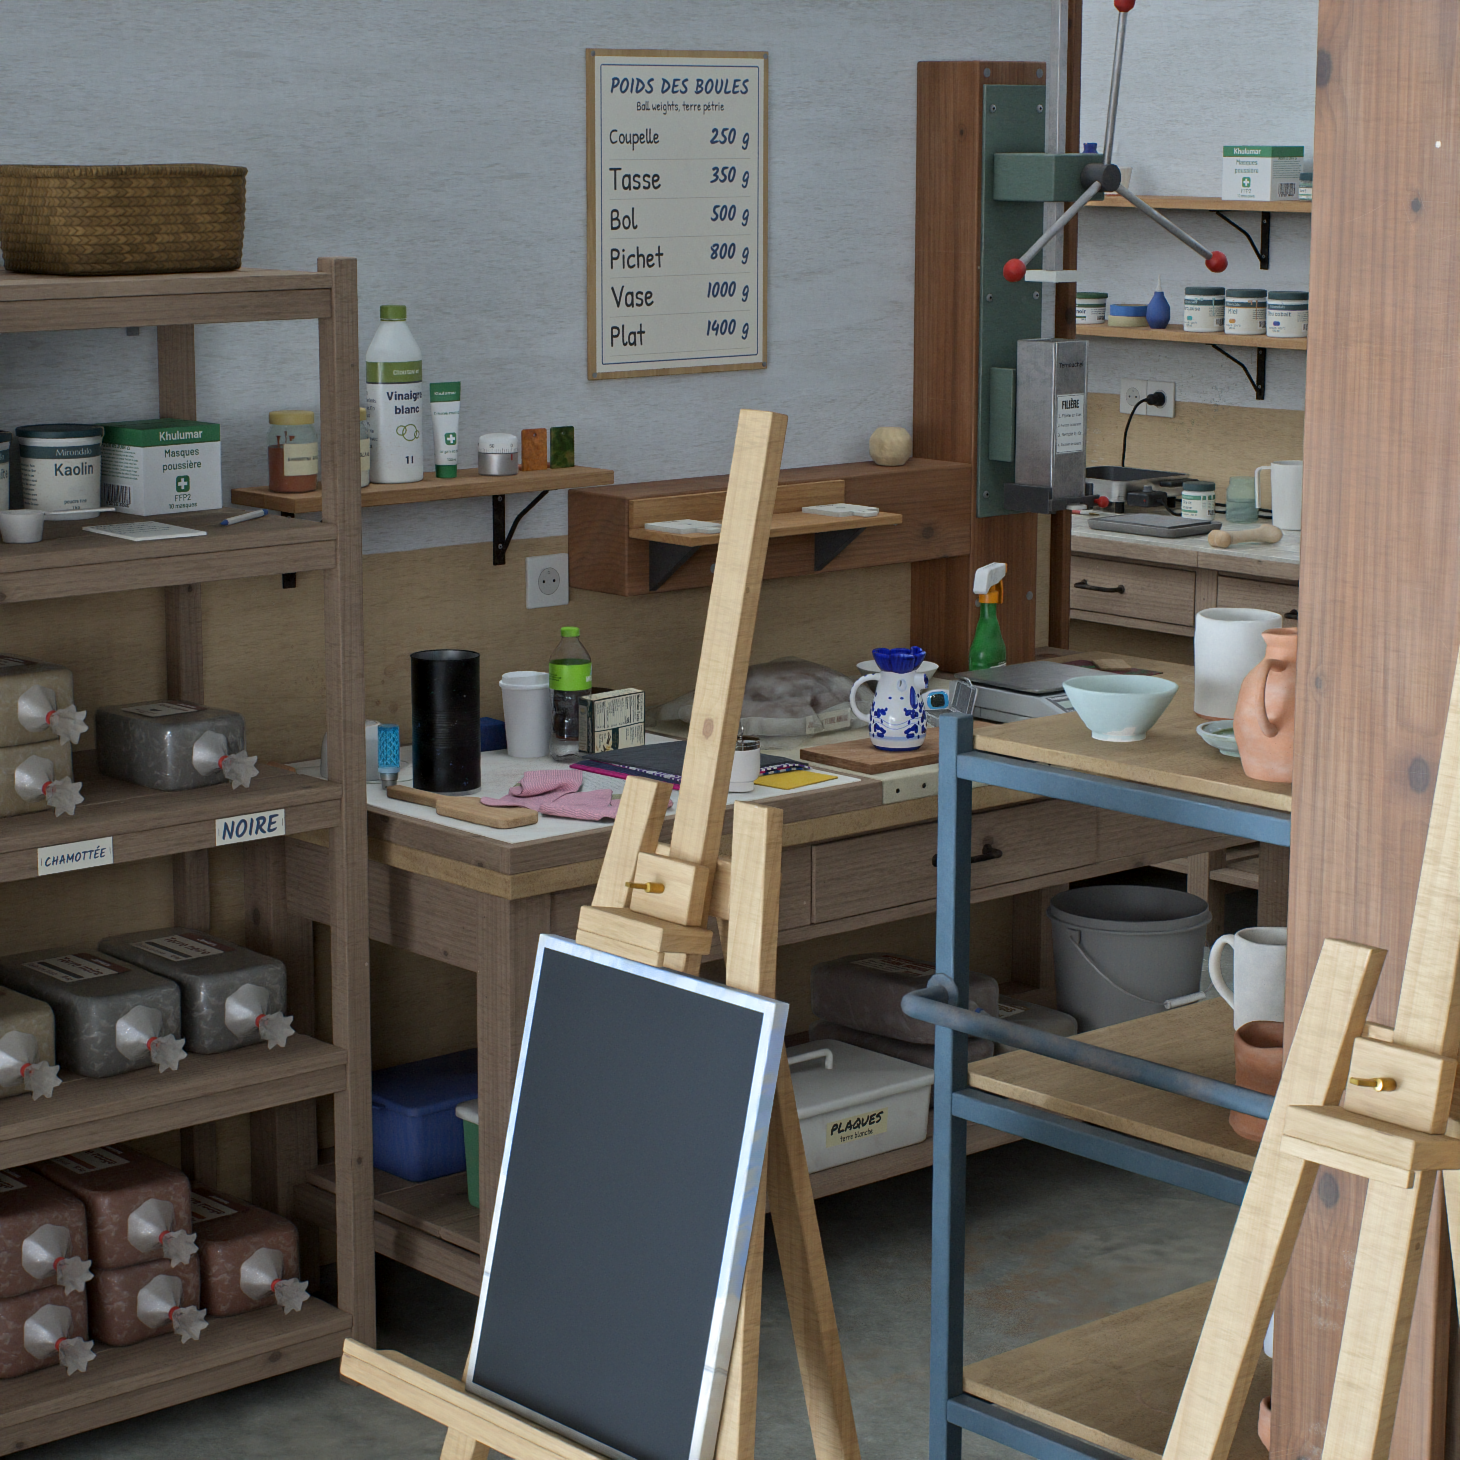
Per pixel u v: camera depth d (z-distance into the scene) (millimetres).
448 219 5115
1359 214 2666
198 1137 4992
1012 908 6191
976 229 5669
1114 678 3248
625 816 2790
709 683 2727
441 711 4763
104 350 4746
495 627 5287
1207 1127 3102
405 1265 5236
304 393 4983
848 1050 5312
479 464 5106
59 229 4317
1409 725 2690
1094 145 7839
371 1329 4740
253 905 4998
